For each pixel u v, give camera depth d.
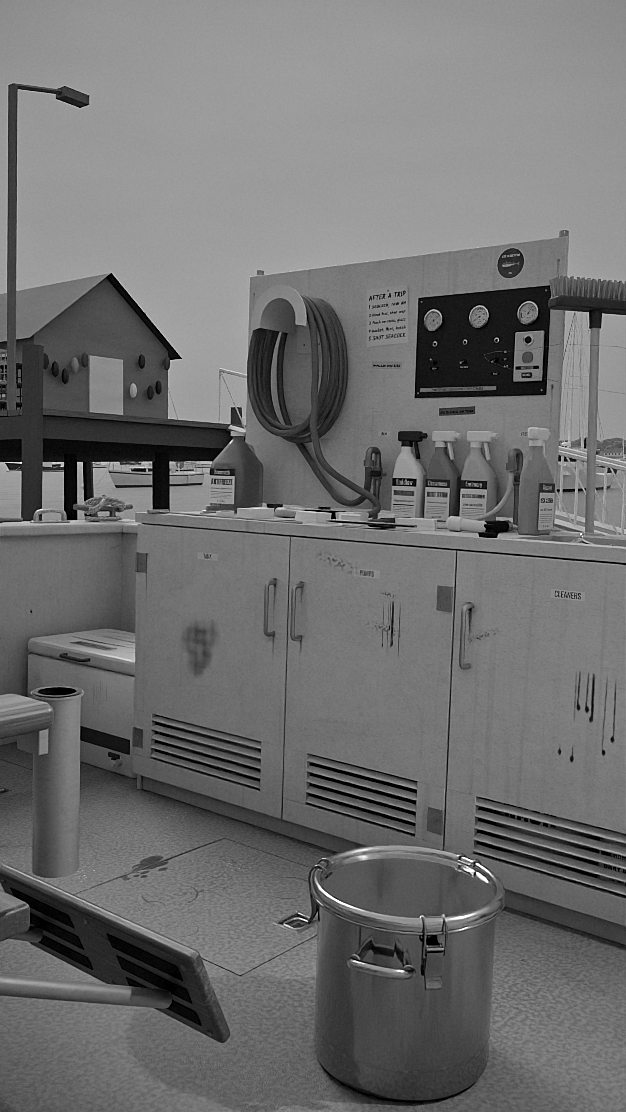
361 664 2.571
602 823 2.184
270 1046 1.765
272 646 2.757
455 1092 1.630
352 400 3.131
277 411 3.324
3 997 1.897
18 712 1.032
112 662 3.295
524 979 2.030
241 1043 1.771
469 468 2.808
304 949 2.130
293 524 2.692
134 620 3.933
